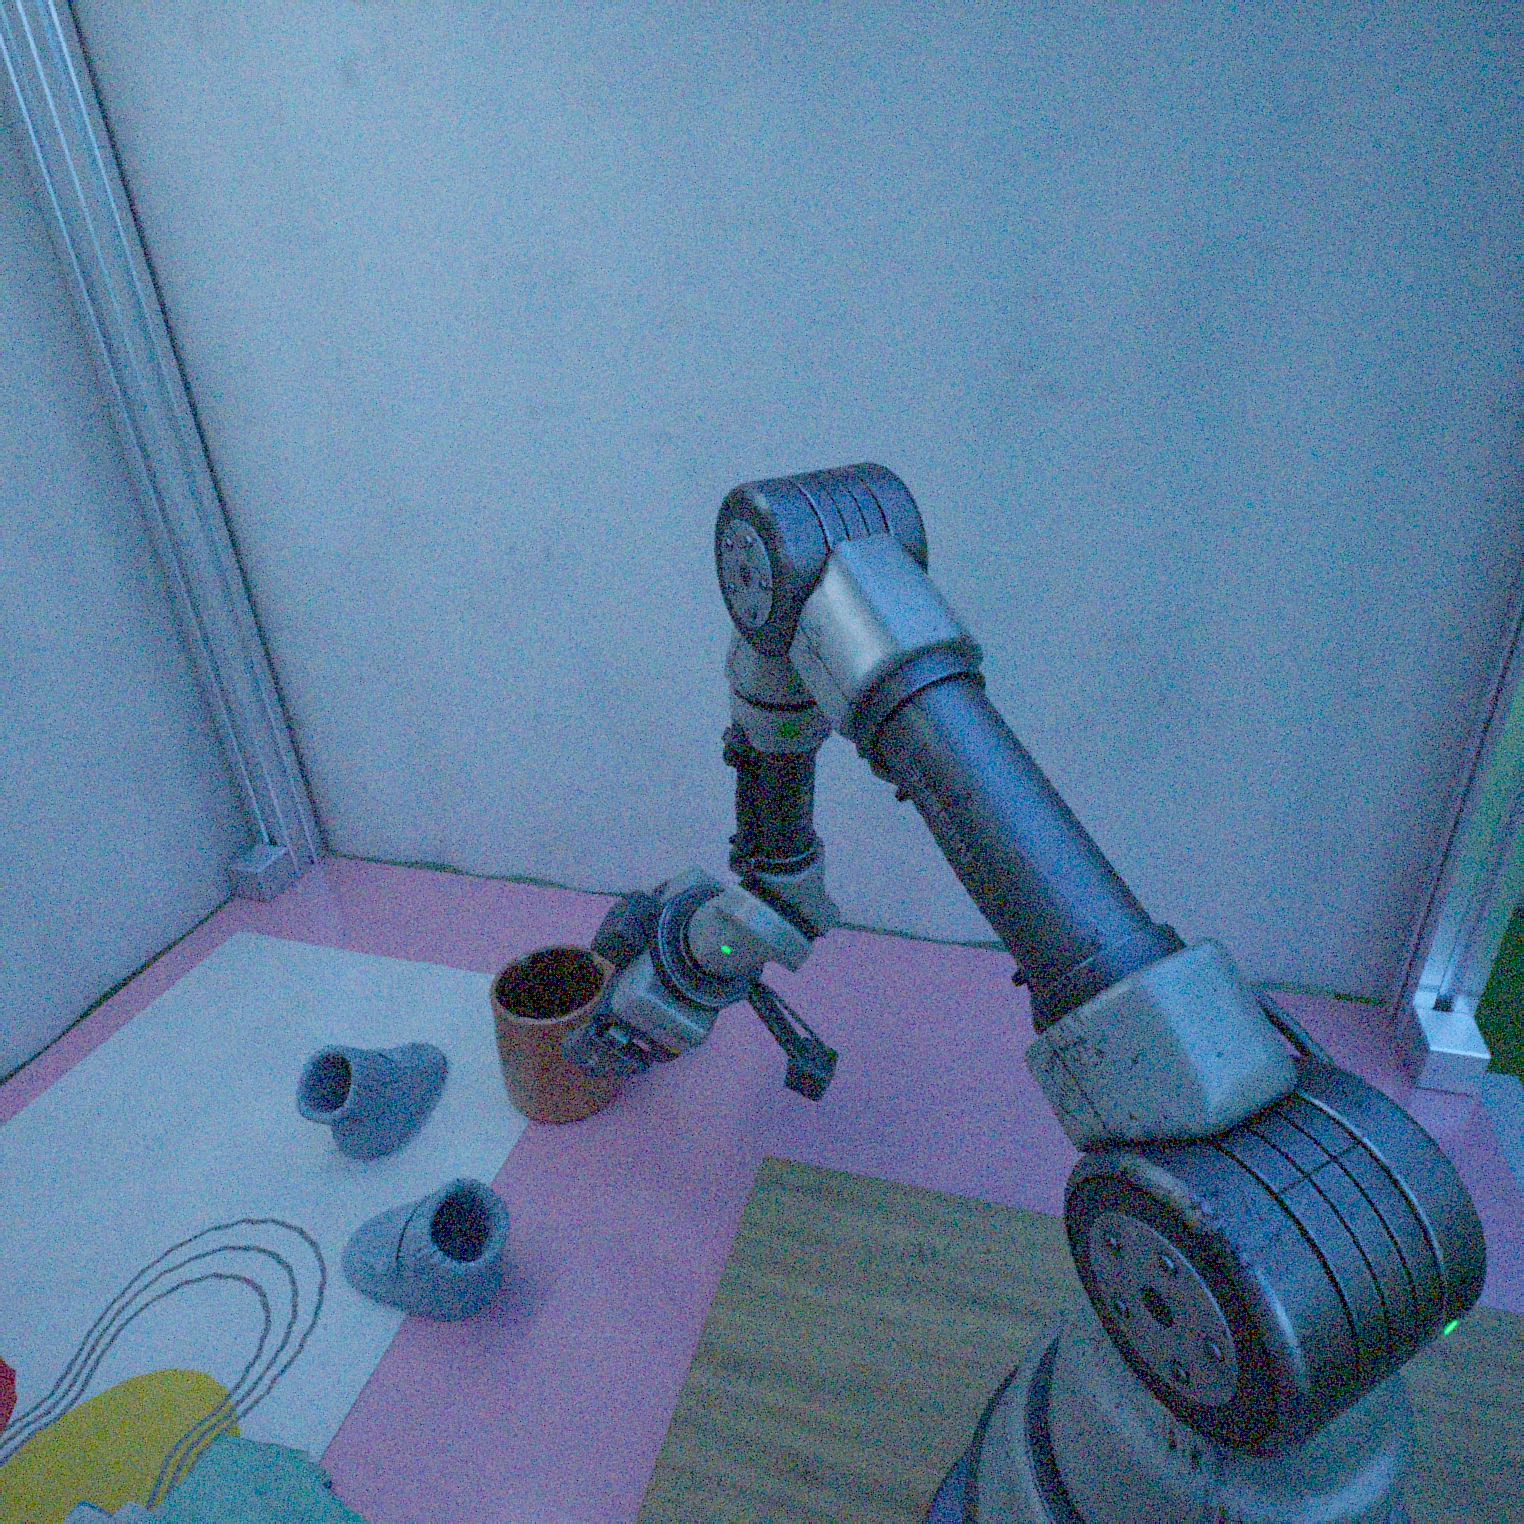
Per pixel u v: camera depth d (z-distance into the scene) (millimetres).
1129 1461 269
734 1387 509
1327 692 655
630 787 860
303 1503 472
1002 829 301
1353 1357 226
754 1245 579
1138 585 658
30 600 734
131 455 786
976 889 309
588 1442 501
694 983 540
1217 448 612
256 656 886
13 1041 751
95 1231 624
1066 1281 550
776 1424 493
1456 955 672
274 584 865
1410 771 663
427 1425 512
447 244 683
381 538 811
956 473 656
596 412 713
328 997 807
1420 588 613
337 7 635
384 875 961
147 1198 643
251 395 783
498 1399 522
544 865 931
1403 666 636
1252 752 687
